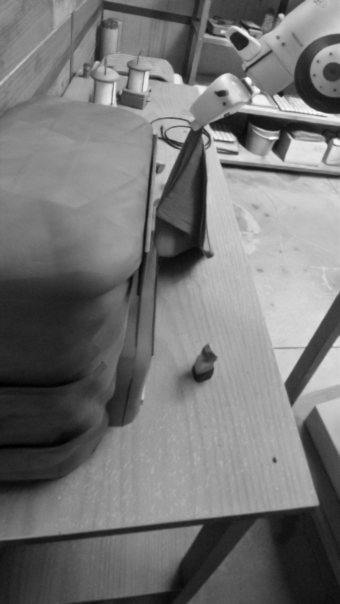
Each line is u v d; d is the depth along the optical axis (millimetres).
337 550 849
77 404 338
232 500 450
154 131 1265
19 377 303
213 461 481
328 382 1408
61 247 260
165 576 779
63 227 272
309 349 944
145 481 449
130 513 422
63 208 288
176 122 1362
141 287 316
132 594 747
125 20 2455
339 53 418
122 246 282
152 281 490
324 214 2407
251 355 622
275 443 514
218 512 438
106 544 803
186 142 659
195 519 430
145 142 433
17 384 305
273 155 2782
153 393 538
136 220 317
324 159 2831
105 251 268
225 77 532
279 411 552
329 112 448
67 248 260
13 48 783
